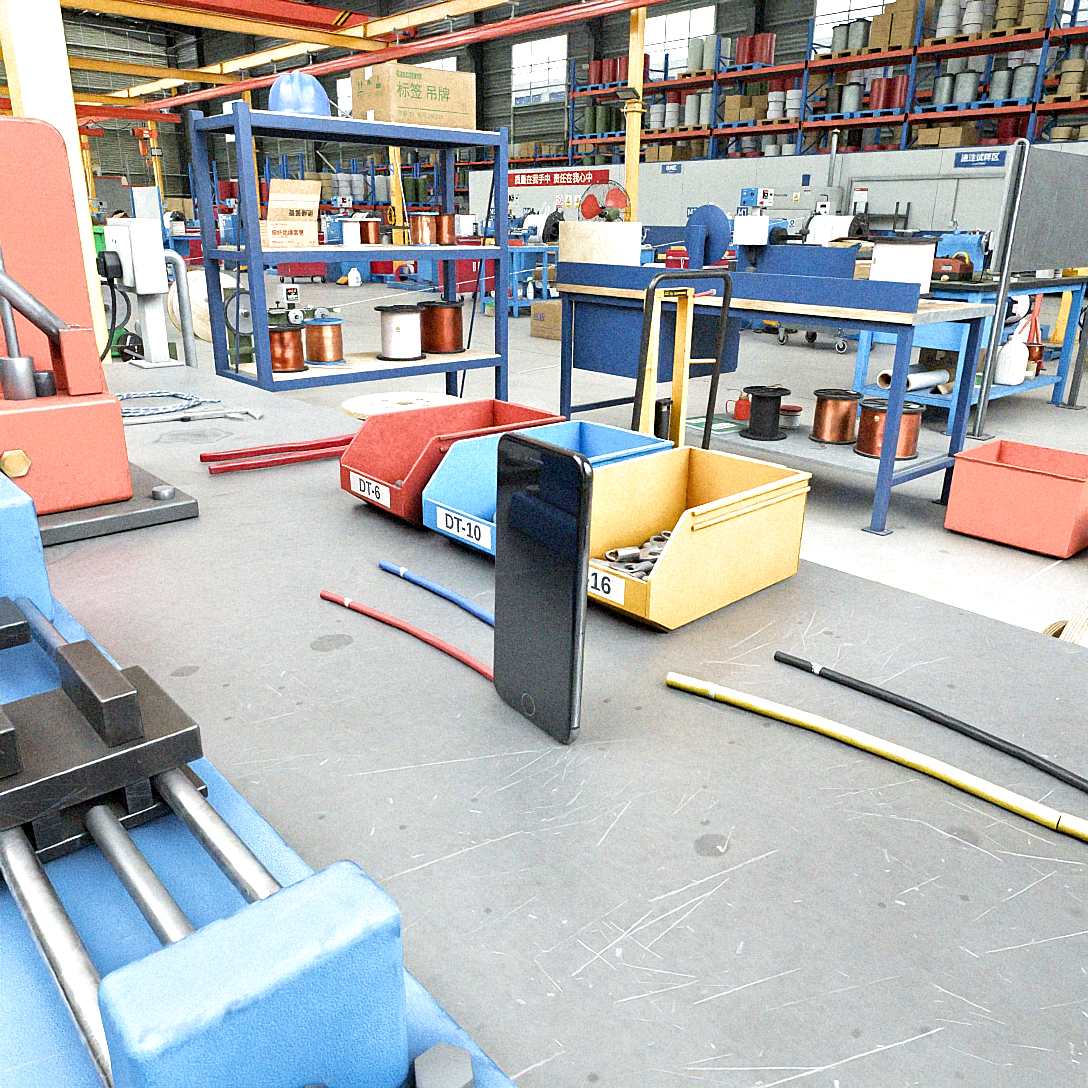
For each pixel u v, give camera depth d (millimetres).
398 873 336
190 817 289
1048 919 318
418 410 781
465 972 293
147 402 1178
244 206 2935
